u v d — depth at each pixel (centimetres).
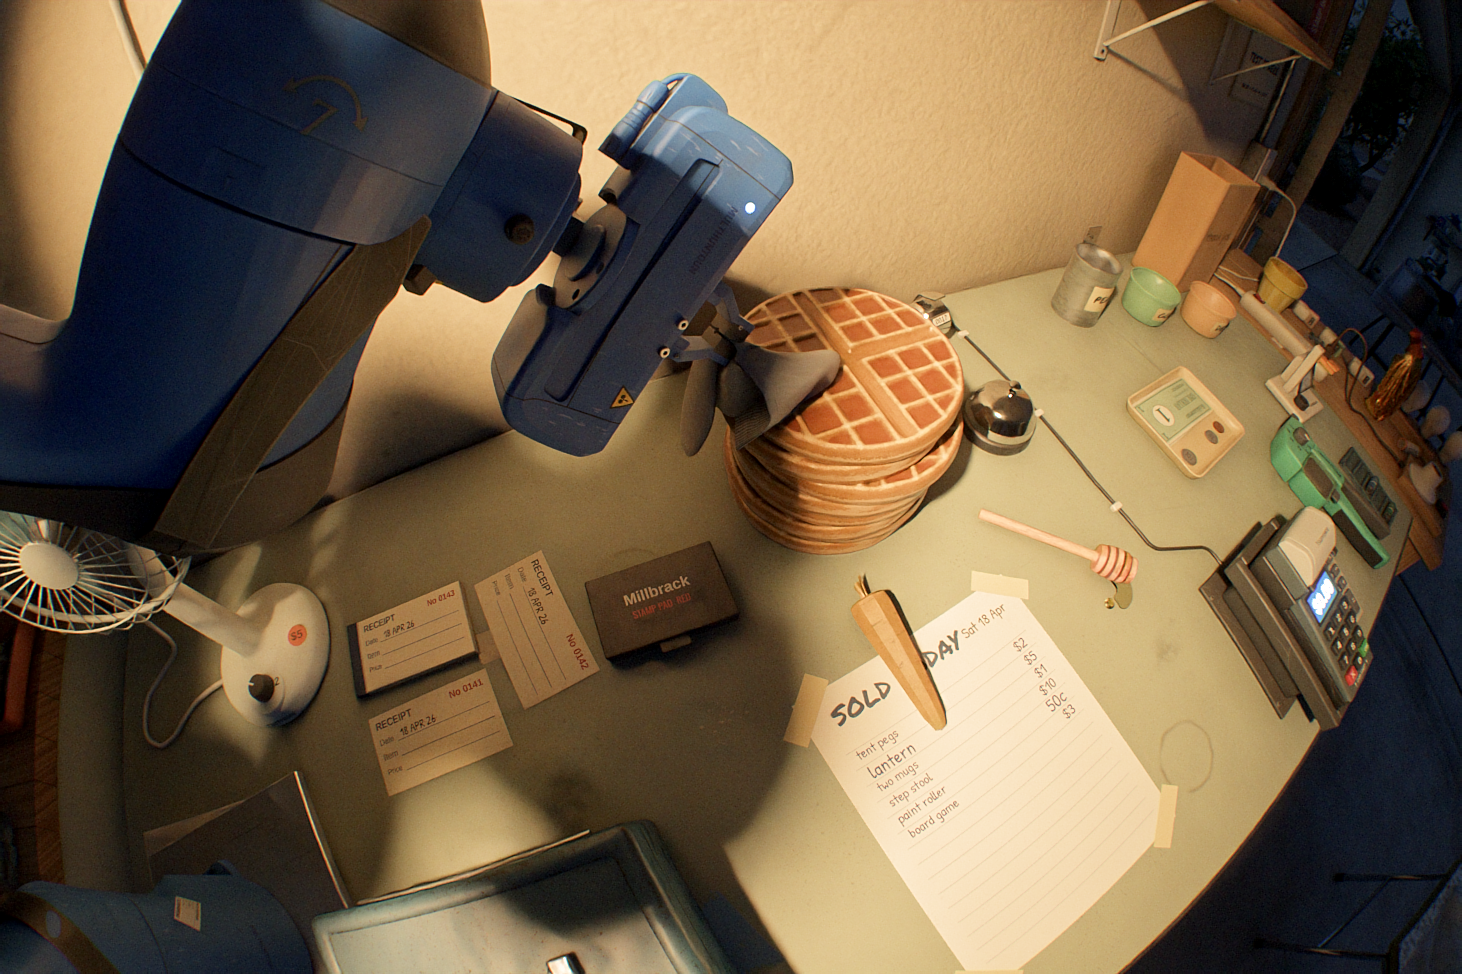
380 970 18.2
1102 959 24.1
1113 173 62.3
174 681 34.0
